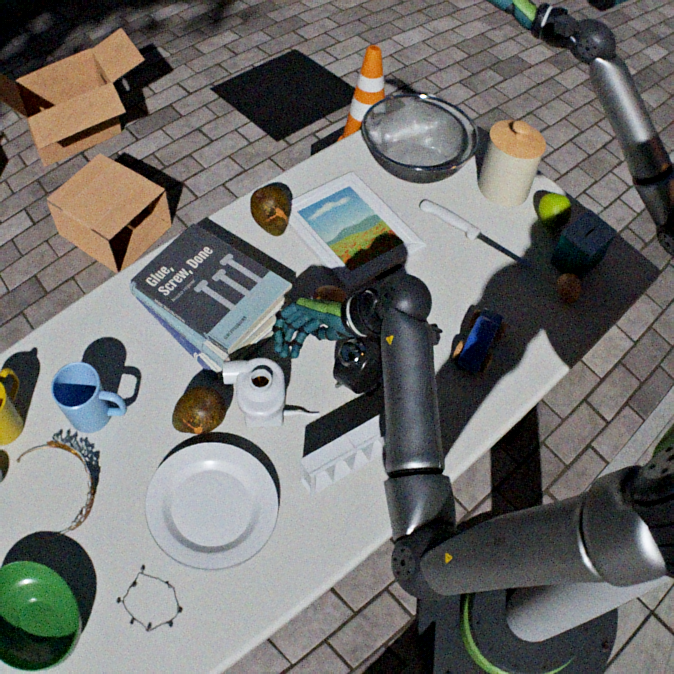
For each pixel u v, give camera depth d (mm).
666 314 2170
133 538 981
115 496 1014
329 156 1411
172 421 1054
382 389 1135
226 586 954
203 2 3031
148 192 2090
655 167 926
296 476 1050
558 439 1916
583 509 568
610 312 1241
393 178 1386
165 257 1164
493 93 2721
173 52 2786
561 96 2755
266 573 968
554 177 2473
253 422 1068
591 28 841
